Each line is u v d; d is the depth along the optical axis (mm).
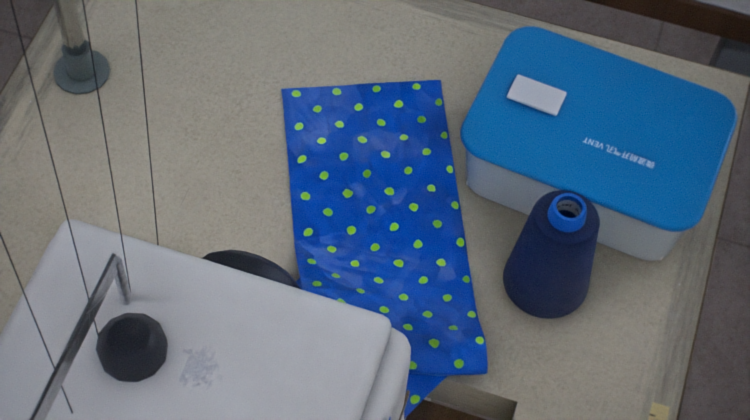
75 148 969
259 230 937
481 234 941
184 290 683
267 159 969
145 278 686
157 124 983
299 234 934
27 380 654
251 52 1021
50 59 1012
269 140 978
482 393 881
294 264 923
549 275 851
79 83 997
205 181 958
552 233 826
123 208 943
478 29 1040
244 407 650
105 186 953
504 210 952
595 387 881
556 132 908
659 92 928
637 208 877
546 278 855
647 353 895
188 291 683
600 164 895
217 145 975
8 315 896
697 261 935
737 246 1816
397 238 934
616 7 1092
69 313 674
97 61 1009
